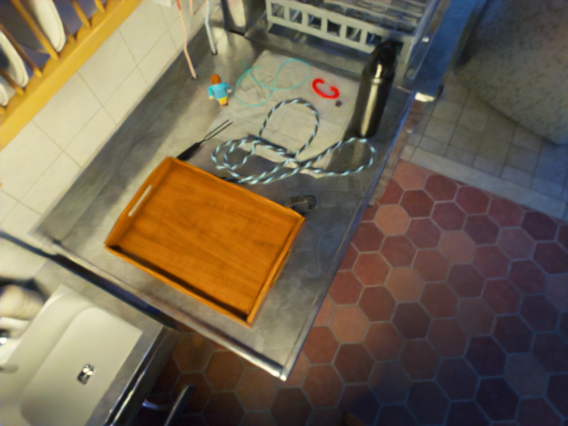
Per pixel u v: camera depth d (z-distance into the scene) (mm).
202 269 913
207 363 1649
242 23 1240
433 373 1583
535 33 1690
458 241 1822
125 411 868
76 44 549
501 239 1815
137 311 885
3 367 700
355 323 1686
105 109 955
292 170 1027
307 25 1222
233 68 1199
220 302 877
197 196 1000
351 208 969
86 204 1000
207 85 1174
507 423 1493
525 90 1894
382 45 802
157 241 951
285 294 884
